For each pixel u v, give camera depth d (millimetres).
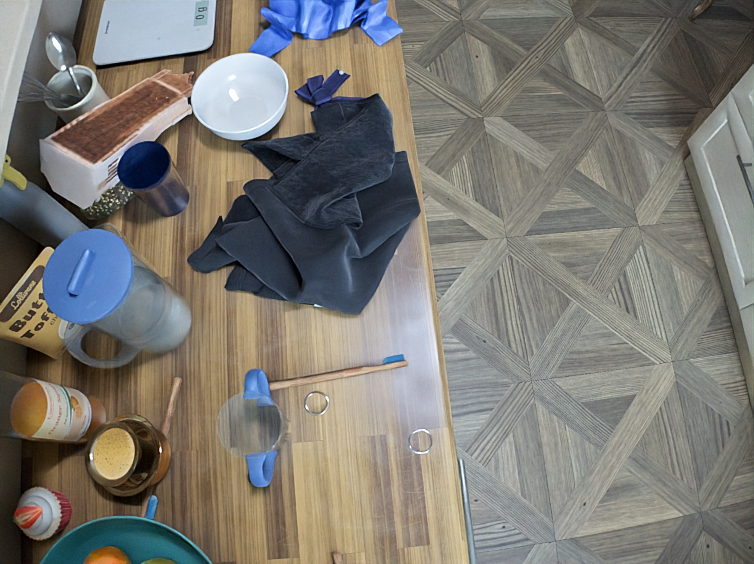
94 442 618
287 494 666
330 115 818
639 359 1625
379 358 724
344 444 687
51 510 610
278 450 684
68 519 643
